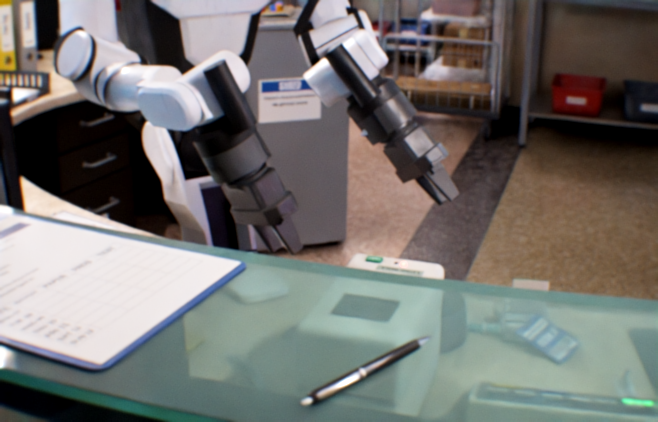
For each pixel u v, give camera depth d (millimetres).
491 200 4323
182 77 1238
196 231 1782
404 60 7452
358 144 5173
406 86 5348
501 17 5550
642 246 3809
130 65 1358
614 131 5557
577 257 3687
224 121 1250
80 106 3014
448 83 5589
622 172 4790
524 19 5513
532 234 3919
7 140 1220
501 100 5351
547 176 4693
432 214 4129
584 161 4962
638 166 4901
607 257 3691
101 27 1452
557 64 5539
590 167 4860
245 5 1678
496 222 4048
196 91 1222
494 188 4492
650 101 4952
